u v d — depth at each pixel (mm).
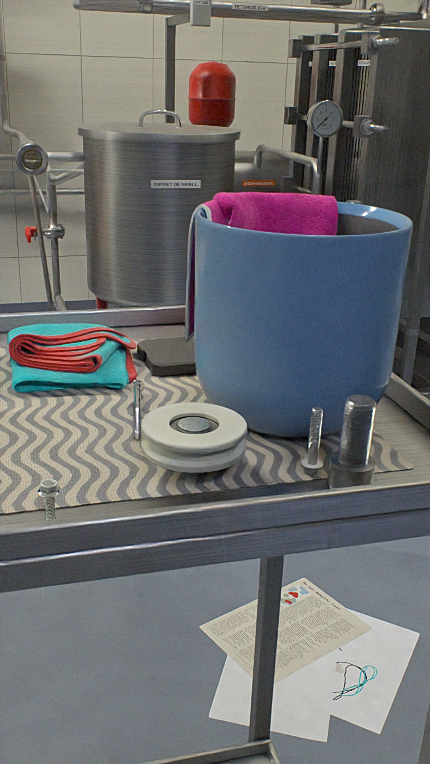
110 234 2009
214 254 526
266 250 497
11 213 3139
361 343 525
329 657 1487
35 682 1405
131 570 448
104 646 1499
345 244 491
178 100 3143
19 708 1347
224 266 520
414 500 484
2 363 708
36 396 639
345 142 2229
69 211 3196
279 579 991
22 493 491
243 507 452
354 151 2176
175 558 453
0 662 1450
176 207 1952
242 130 3256
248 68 3167
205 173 1956
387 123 2024
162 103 3131
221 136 1940
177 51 3071
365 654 1499
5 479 508
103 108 3079
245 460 543
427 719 599
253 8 2214
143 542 443
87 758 1253
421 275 2120
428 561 1798
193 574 1724
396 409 638
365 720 1344
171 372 689
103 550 439
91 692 1387
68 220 3209
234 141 2041
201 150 1926
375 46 1919
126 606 1614
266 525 461
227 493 501
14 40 2906
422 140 2067
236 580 1708
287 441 573
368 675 1446
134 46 3023
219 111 2679
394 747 1292
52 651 1482
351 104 2177
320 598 1656
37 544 425
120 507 481
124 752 1266
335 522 474
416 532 494
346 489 471
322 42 2284
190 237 597
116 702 1366
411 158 2078
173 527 444
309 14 2267
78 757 1254
